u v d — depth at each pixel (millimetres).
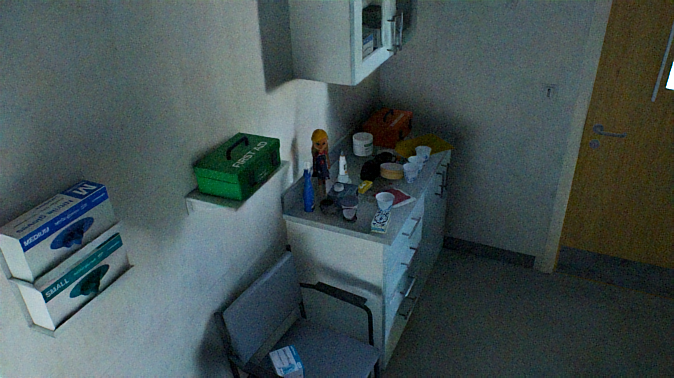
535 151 2991
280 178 2275
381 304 2368
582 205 3027
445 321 2985
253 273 2214
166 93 1545
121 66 1376
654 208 2867
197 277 1855
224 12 1720
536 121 2909
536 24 2679
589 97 2735
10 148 1143
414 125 3231
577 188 2992
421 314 3038
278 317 2175
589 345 2808
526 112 2909
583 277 3238
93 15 1271
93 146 1342
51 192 1252
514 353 2776
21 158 1171
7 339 1223
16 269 1174
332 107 2631
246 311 1993
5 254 1162
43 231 1161
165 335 1752
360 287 2373
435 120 3158
